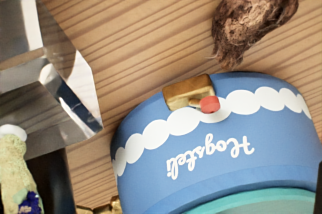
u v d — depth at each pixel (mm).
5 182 288
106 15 321
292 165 353
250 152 351
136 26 332
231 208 348
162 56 355
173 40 346
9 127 302
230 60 362
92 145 411
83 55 341
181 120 364
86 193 459
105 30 329
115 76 361
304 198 359
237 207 348
